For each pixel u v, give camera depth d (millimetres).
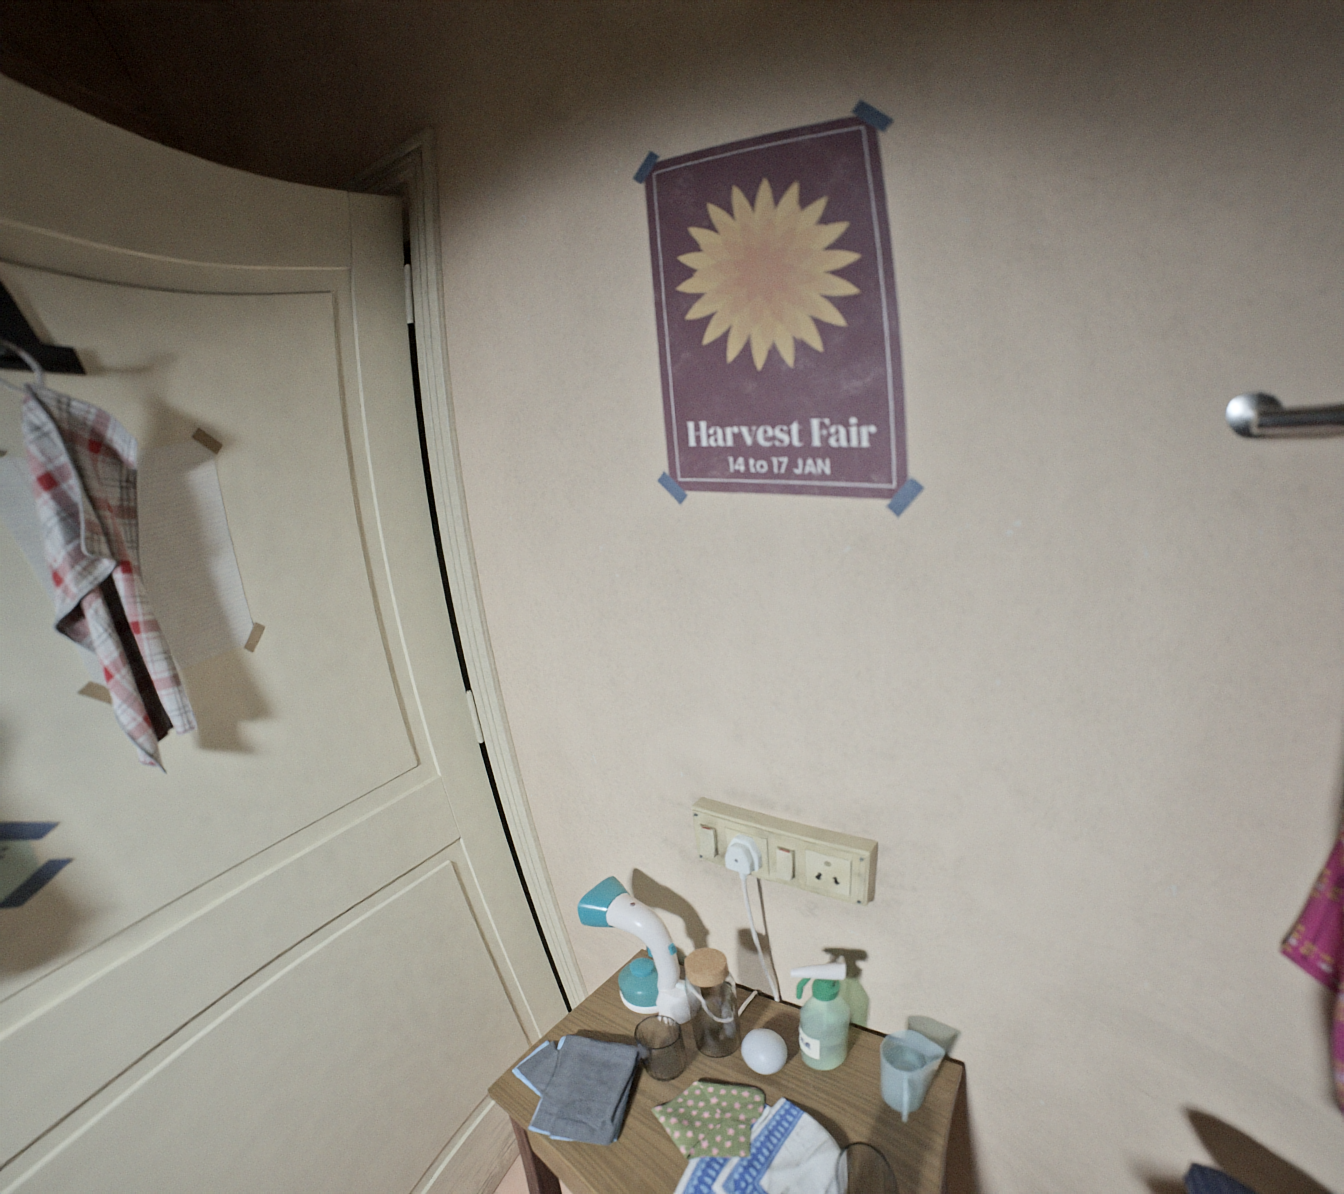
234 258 734
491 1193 1219
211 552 758
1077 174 470
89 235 629
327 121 1006
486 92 789
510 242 839
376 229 906
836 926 858
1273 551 467
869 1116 736
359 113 951
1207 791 543
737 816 868
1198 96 420
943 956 772
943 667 679
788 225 632
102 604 614
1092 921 643
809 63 558
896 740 732
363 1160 974
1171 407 486
